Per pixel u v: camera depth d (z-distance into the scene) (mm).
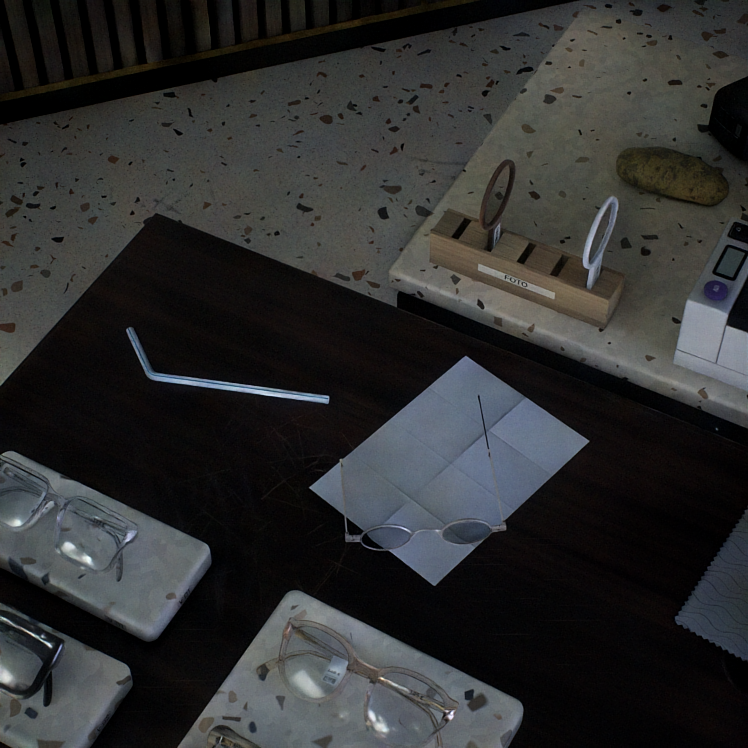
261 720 1028
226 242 1340
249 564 1132
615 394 1232
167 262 1325
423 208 2435
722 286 1203
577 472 1183
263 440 1204
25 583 1123
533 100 1471
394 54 2674
